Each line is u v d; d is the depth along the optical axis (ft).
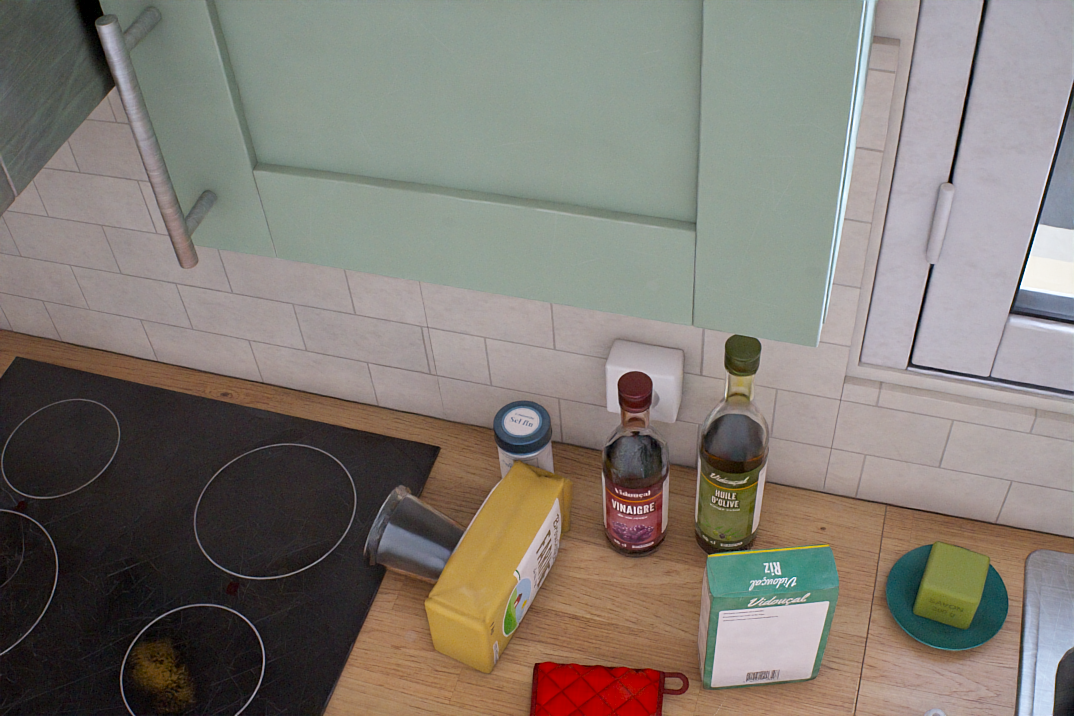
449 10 1.849
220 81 2.067
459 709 3.622
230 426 4.454
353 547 4.042
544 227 2.098
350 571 3.976
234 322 4.384
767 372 3.732
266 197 2.255
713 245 2.010
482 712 3.610
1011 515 3.875
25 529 4.175
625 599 3.854
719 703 3.574
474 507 4.149
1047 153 2.903
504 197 2.101
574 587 3.899
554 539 3.785
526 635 3.788
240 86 2.098
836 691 3.567
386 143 2.098
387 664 3.746
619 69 1.838
